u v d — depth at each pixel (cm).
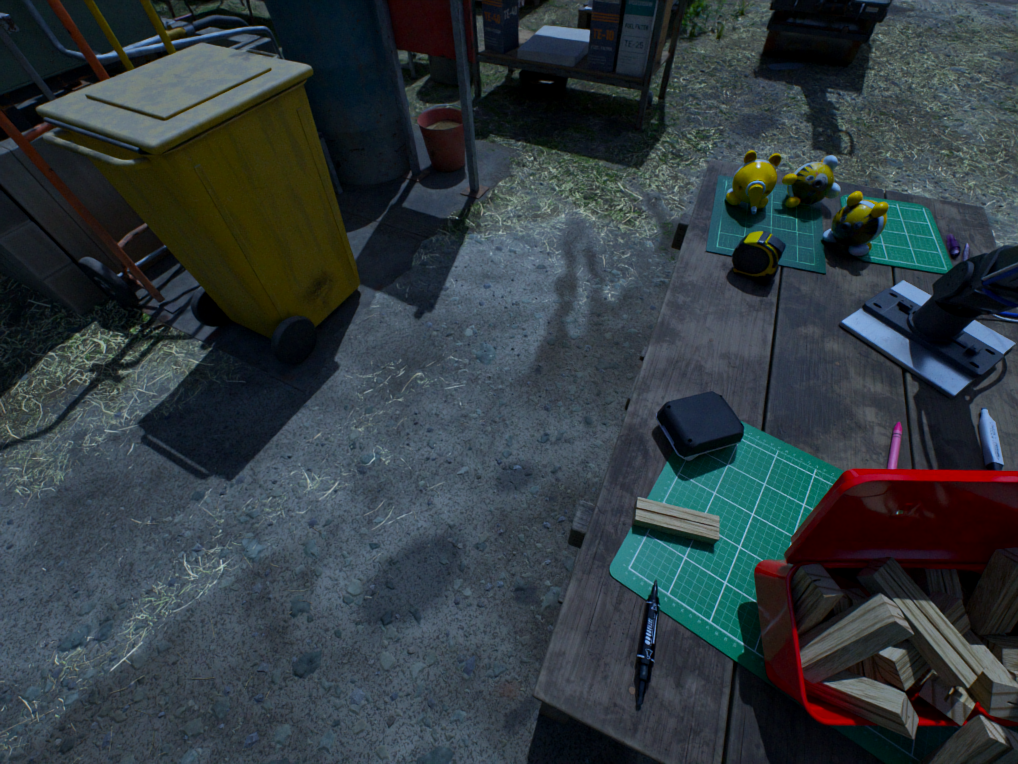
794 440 63.8
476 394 168.8
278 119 134.5
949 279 66.3
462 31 191.3
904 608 38.8
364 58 212.9
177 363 181.2
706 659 48.3
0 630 124.4
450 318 193.1
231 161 127.0
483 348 182.5
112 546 137.7
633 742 44.3
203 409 167.5
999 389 68.3
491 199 246.5
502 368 176.0
